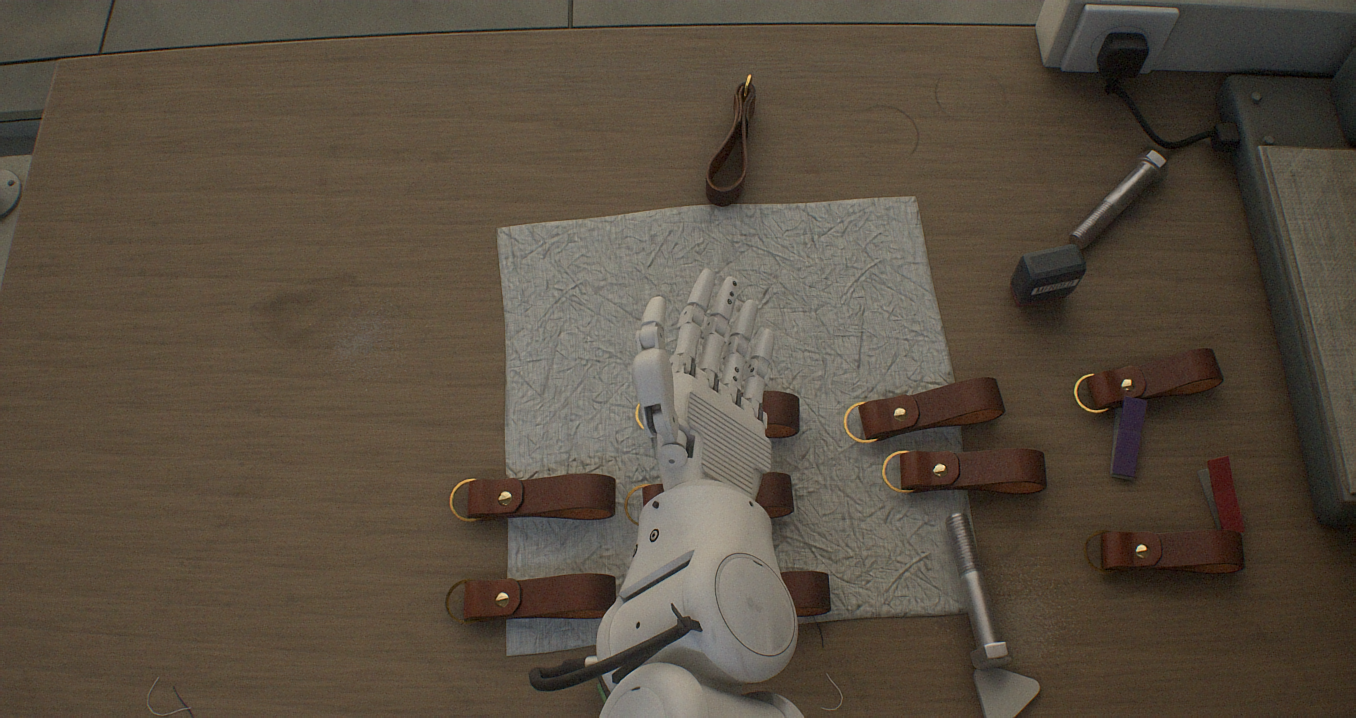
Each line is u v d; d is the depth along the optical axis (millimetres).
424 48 1067
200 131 1033
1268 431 922
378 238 989
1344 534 887
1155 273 978
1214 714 835
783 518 895
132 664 848
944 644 858
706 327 838
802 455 914
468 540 888
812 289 970
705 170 1014
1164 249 987
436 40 1070
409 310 963
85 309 964
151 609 865
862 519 894
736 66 1058
